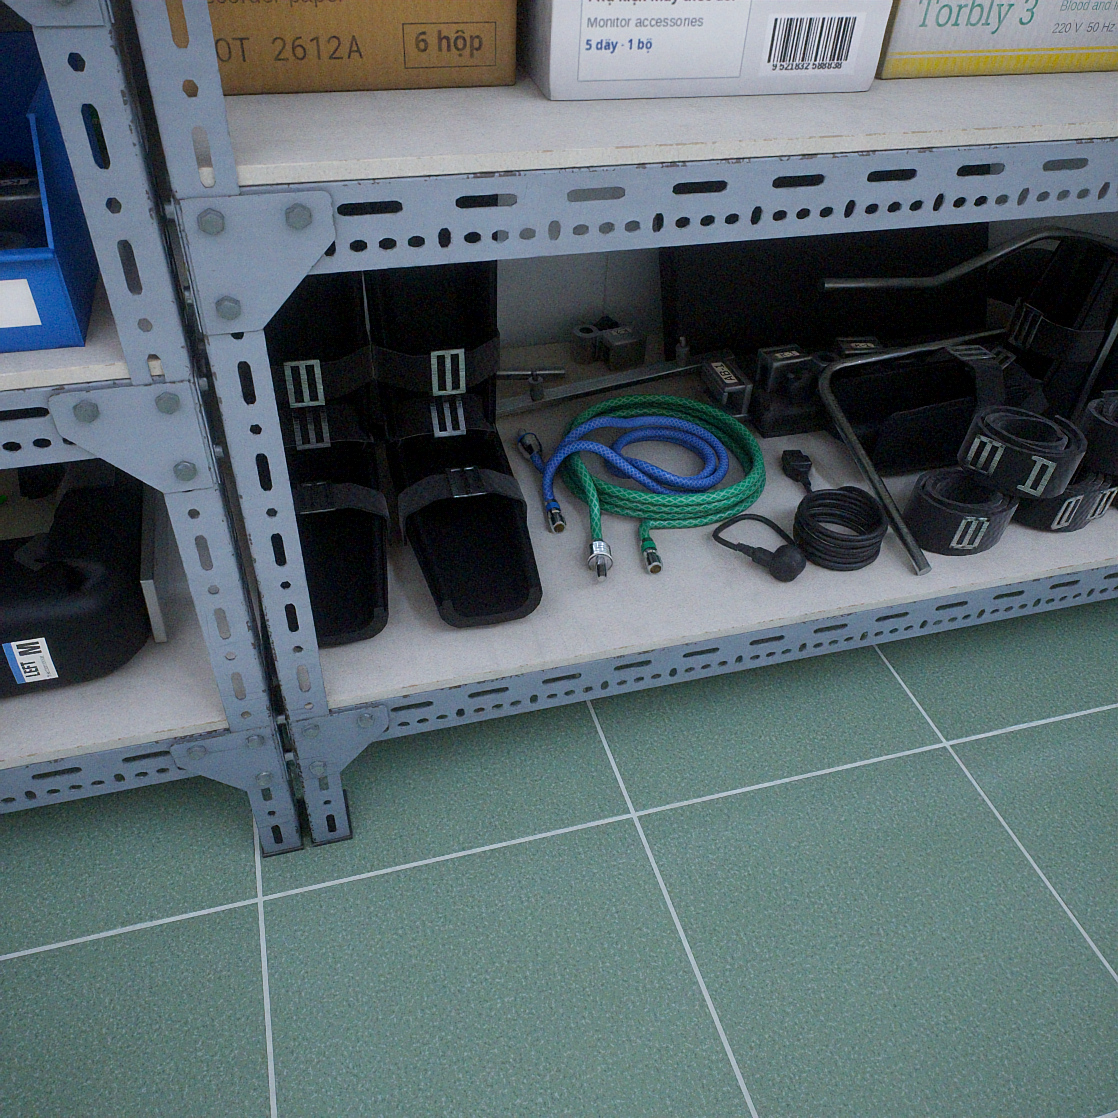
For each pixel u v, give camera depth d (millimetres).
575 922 967
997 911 997
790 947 957
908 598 1032
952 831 1068
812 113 698
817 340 1364
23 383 616
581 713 1170
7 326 616
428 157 596
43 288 607
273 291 619
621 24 668
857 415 1209
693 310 1305
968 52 779
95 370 623
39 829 1018
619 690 995
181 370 637
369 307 982
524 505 1008
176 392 644
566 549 1060
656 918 974
